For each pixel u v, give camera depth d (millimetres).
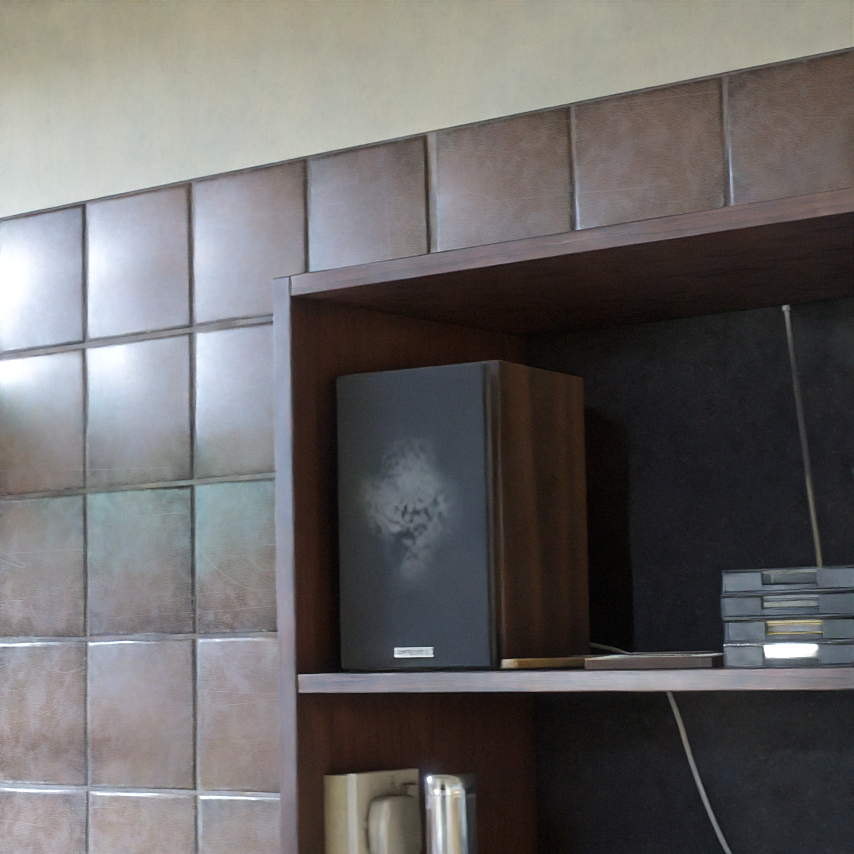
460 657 1733
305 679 1792
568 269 1726
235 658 2136
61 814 2269
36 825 2291
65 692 2278
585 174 1924
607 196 1908
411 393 1777
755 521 1936
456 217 2008
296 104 2139
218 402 2174
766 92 1818
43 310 2340
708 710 1951
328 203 2104
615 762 2007
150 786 2195
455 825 1719
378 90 2076
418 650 1753
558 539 1823
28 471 2337
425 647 1750
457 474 1748
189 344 2205
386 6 2077
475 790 1732
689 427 1984
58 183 2340
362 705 1862
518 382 1782
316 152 2118
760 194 1815
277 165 2149
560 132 1944
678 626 1976
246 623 2130
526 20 1975
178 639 2187
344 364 1879
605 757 2014
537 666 1700
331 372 1864
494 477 1749
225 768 2134
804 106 1795
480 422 1741
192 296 2209
